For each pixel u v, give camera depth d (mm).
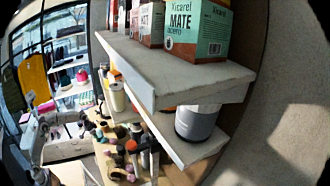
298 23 103
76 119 598
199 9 162
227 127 331
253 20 190
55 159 1445
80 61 1206
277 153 205
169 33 241
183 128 294
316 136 105
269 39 183
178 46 230
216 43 213
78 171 771
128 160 934
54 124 484
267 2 140
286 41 149
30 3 587
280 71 182
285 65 168
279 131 202
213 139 321
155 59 222
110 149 997
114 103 699
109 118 1300
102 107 1235
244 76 198
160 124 360
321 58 76
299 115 153
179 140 316
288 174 164
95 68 1936
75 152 1612
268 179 221
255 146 266
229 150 349
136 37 387
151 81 149
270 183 212
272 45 182
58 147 1406
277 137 207
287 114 182
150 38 277
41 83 1123
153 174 509
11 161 499
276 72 192
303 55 122
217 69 205
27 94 528
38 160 402
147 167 861
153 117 382
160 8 246
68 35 941
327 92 75
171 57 239
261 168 247
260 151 252
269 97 219
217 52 226
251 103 265
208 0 161
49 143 1311
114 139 1043
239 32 232
